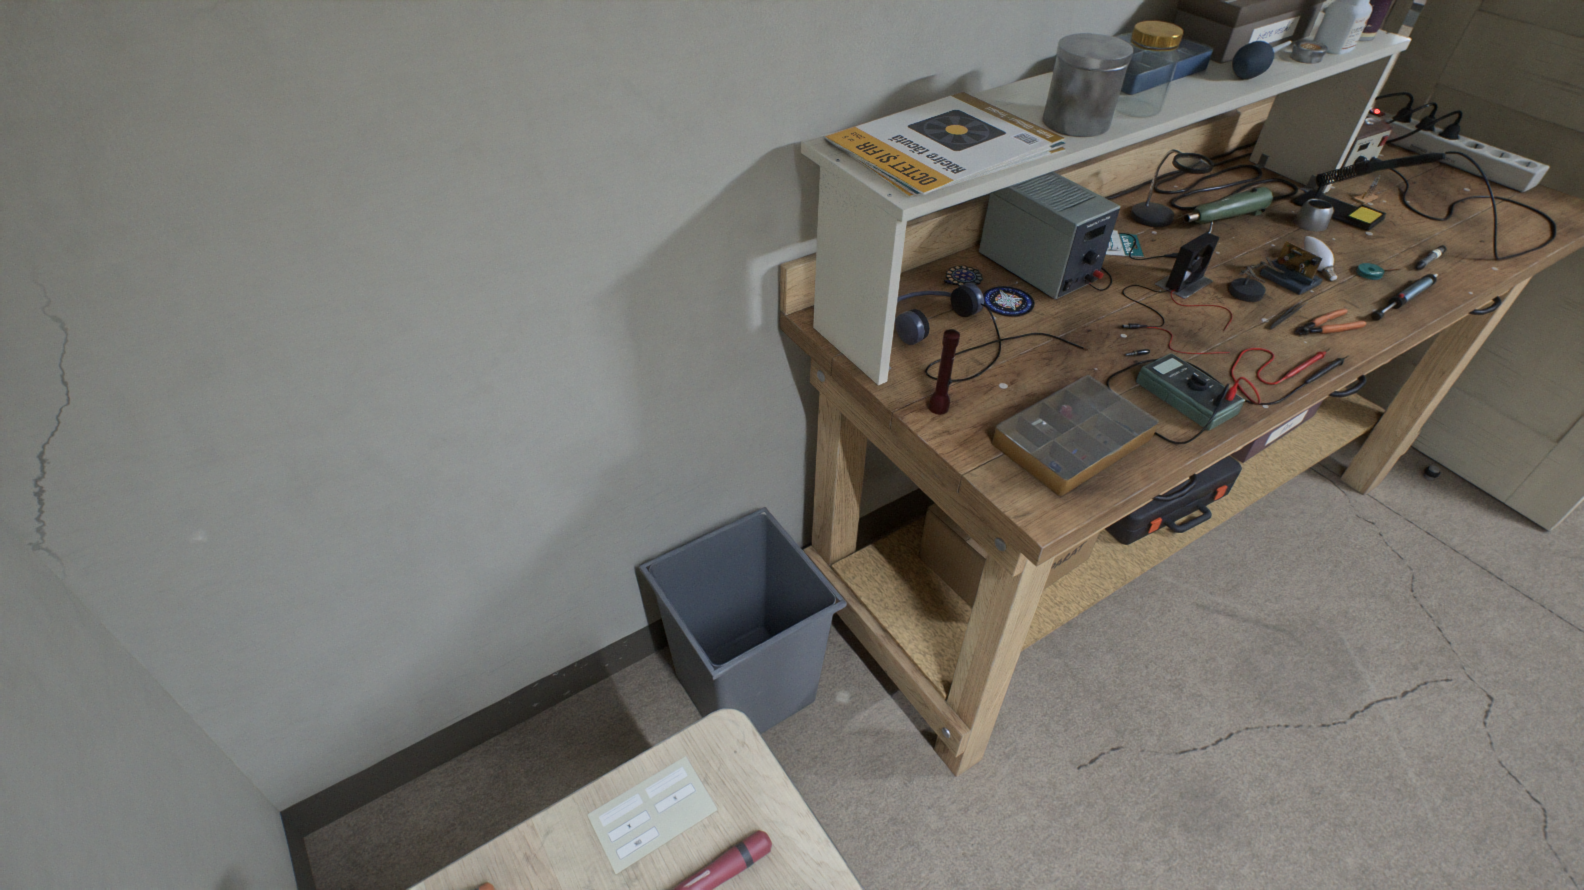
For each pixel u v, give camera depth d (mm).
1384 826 1656
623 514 1559
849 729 1769
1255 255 1614
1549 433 2129
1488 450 2247
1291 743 1772
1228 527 2192
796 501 1849
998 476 1182
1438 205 1764
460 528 1362
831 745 1743
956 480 1198
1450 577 2093
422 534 1326
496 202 1077
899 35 1271
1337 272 1576
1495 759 1760
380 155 970
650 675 1849
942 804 1662
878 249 1182
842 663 1880
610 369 1340
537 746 1729
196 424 1035
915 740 1755
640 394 1407
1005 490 1163
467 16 936
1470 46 1991
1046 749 1748
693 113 1157
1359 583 2073
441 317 1128
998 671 1450
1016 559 1206
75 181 836
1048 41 1452
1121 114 1331
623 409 1405
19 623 912
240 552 1170
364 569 1304
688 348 1406
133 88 818
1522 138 1976
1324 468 2354
